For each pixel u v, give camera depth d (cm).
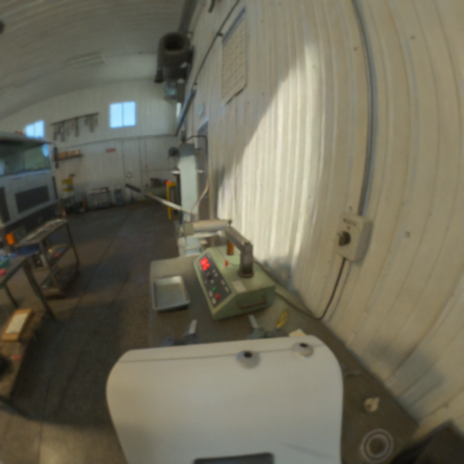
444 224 28.4
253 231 133.1
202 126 248.0
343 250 55.0
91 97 509.6
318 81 54.5
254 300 76.2
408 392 33.0
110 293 209.7
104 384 103.1
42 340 120.7
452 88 13.9
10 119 344.6
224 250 107.3
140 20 208.6
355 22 26.0
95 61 317.8
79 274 240.8
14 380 55.1
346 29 30.6
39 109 414.9
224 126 162.8
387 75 29.3
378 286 48.4
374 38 25.0
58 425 55.9
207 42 163.7
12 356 71.7
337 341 61.6
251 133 116.1
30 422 43.4
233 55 110.8
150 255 311.9
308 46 49.7
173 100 600.3
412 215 37.2
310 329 68.8
